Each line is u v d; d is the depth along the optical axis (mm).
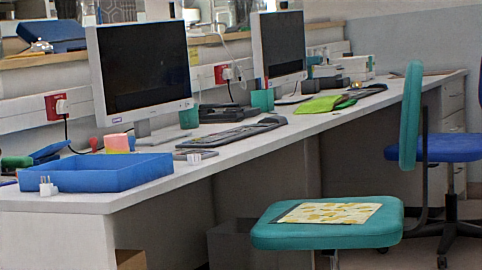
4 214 2026
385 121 4292
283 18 3618
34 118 2567
